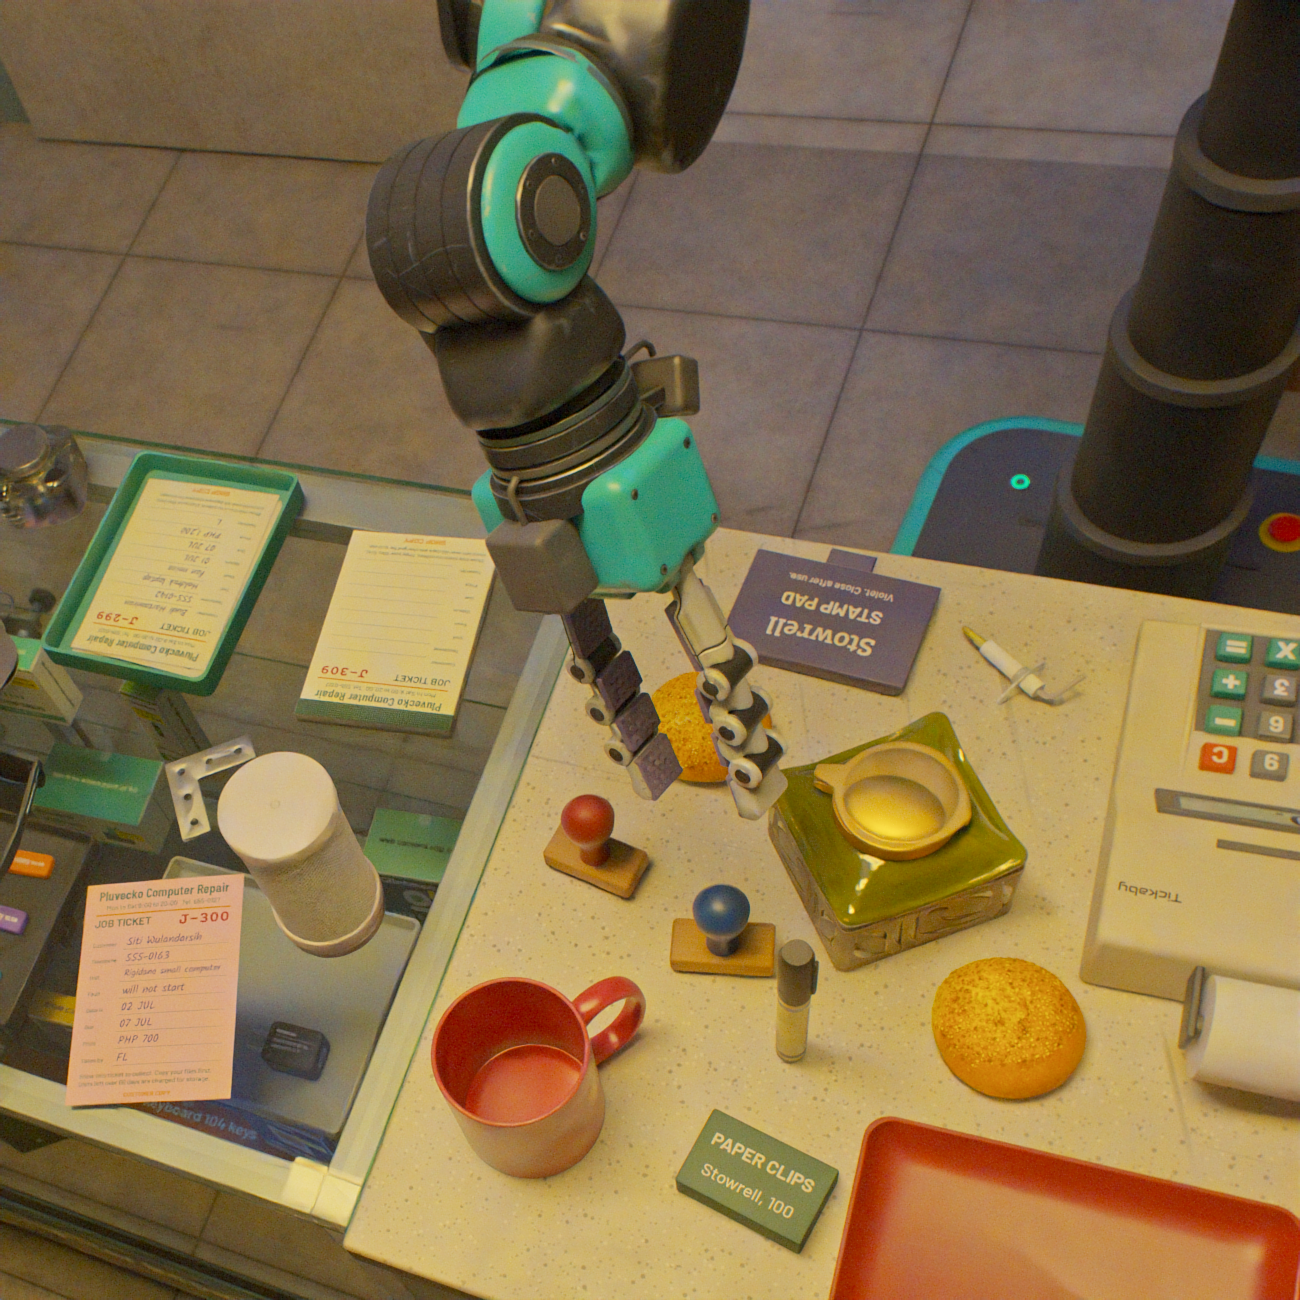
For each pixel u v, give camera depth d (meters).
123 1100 0.946
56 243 2.693
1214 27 2.257
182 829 1.013
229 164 2.667
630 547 0.600
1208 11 2.272
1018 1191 0.794
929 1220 0.799
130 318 2.569
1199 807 0.812
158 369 2.503
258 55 2.453
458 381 0.594
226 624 1.052
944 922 0.844
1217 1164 0.780
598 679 0.699
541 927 0.926
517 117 0.539
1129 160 2.195
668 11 0.547
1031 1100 0.815
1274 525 1.638
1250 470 1.409
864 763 0.822
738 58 0.605
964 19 2.385
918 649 0.936
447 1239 0.861
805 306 2.231
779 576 0.968
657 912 0.911
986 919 0.856
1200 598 1.478
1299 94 1.023
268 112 2.550
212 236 2.602
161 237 2.632
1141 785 0.844
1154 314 1.221
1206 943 0.772
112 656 1.086
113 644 1.089
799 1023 0.800
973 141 2.280
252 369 2.451
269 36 2.413
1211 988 0.763
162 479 1.148
